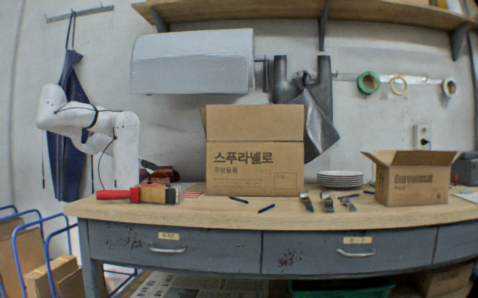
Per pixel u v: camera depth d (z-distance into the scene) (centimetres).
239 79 133.9
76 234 177.6
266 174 120.7
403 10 130.2
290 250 90.4
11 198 183.6
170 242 95.6
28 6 182.4
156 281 136.8
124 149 116.2
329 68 150.9
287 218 87.5
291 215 89.8
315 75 156.6
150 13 151.0
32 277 125.1
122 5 171.4
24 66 182.3
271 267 91.3
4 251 137.7
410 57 149.1
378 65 152.0
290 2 137.3
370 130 153.3
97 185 174.7
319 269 89.2
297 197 118.7
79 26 175.7
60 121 105.0
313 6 140.1
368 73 146.7
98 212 95.8
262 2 138.9
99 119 111.4
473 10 124.3
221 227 90.2
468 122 143.9
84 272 100.4
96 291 101.6
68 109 105.5
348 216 85.9
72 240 178.2
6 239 142.7
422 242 84.3
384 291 100.6
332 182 132.7
